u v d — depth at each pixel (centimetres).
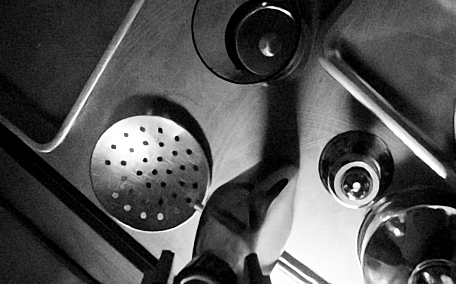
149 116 39.6
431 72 36.4
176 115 41.6
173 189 42.3
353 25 36.9
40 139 41.8
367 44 37.0
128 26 37.5
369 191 30.2
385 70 37.1
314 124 39.1
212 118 40.9
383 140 38.1
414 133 36.7
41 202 46.2
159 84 41.4
